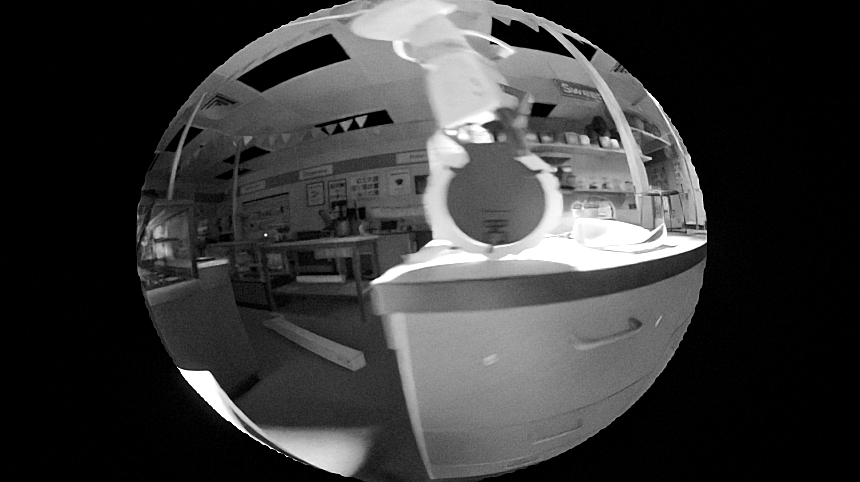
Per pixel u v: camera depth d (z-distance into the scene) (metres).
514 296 0.188
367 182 4.321
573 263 0.210
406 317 0.233
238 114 2.004
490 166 0.261
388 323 0.400
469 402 0.233
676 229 0.447
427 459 0.258
